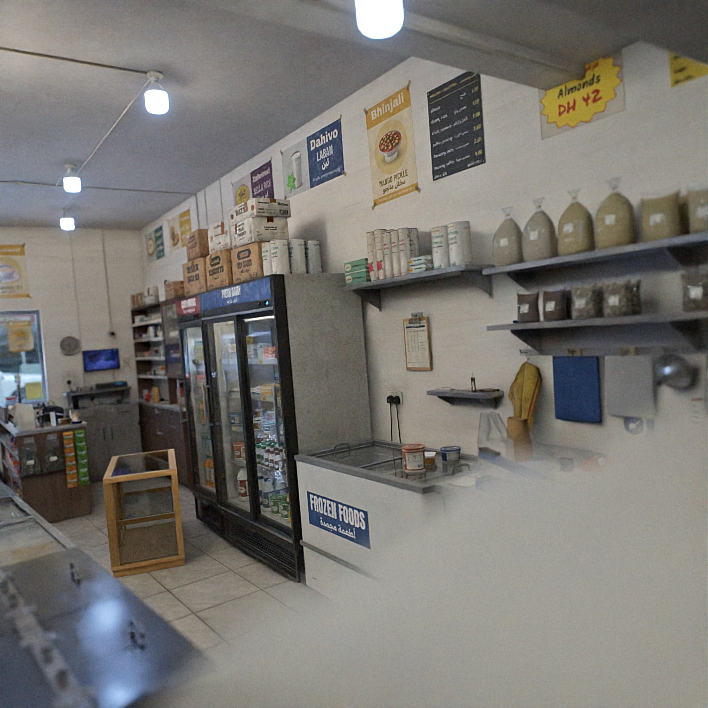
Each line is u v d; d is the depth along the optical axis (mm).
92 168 5224
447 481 2767
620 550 216
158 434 7249
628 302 2379
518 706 174
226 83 3707
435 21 2142
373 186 3932
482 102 3132
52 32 2954
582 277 2745
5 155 4704
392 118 3720
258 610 322
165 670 1498
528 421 2944
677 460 287
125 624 1764
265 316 3949
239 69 3528
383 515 3032
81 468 5890
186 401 5296
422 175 3548
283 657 246
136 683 1450
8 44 3033
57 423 6025
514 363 3108
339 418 3984
